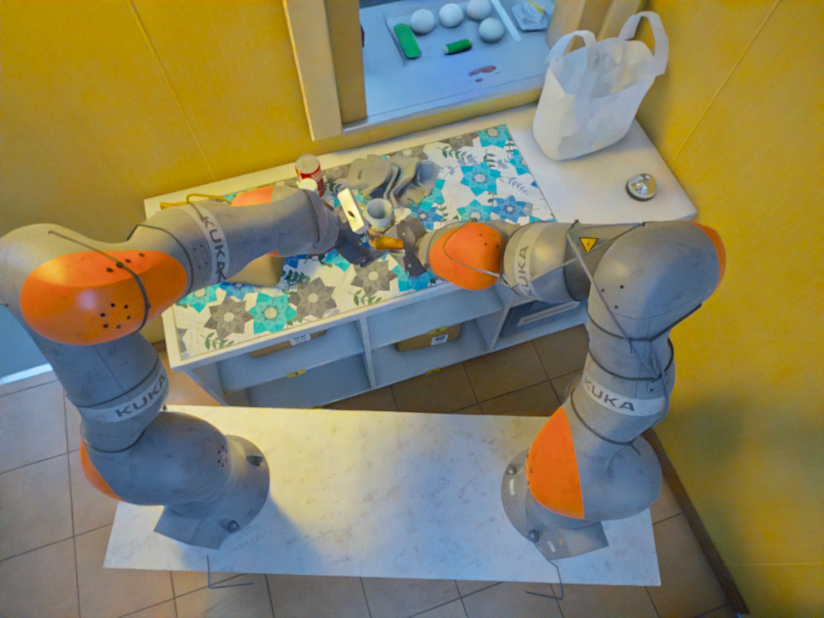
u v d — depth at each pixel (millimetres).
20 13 1006
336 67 1324
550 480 943
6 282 658
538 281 879
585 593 1911
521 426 1402
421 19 1760
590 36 1284
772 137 1219
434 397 2204
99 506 2016
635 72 1496
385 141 1602
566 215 1497
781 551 1583
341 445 1377
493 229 1055
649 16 1318
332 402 2191
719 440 1712
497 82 1563
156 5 1071
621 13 1446
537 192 1528
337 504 1317
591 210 1505
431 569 1259
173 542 1278
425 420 1406
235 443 1283
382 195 1515
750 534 1698
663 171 1565
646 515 1313
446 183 1538
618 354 768
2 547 1954
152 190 1490
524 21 1804
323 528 1294
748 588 1789
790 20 1102
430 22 1769
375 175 1509
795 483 1454
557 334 2326
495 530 1296
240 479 1206
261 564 1260
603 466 904
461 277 1040
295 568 1257
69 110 1205
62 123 1228
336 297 1383
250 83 1295
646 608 1893
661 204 1516
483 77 1571
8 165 1277
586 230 859
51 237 681
